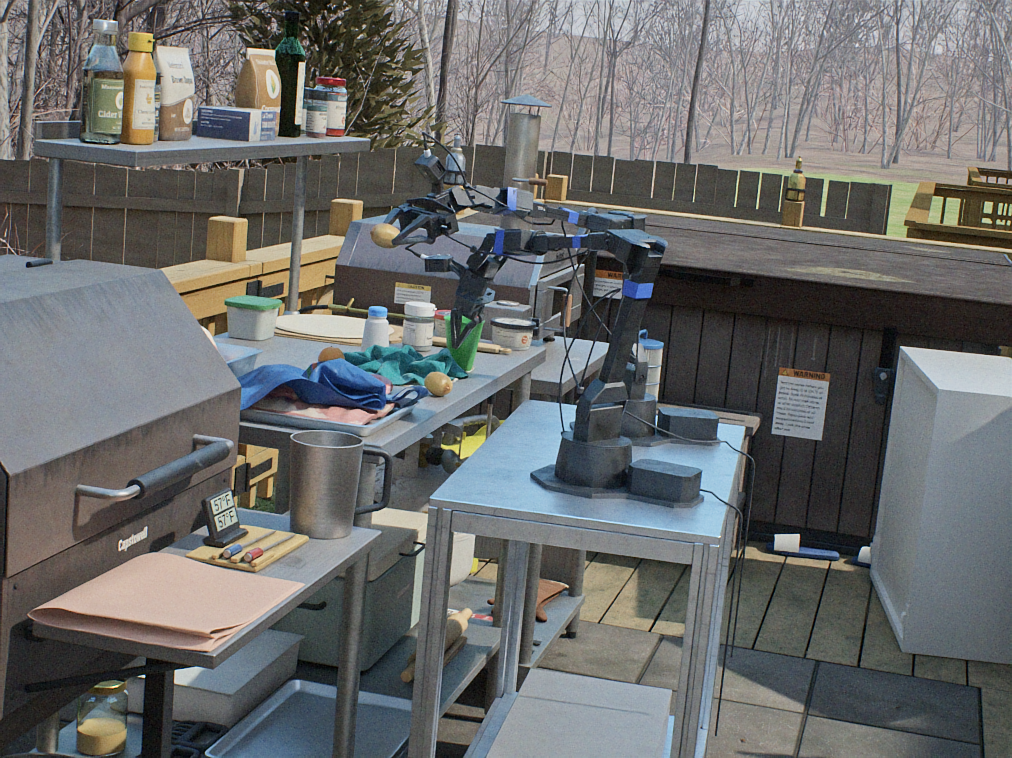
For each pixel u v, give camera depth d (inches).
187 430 94.23
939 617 185.21
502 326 146.79
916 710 168.95
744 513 226.44
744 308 220.21
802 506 224.24
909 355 203.18
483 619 155.31
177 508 94.88
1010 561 183.43
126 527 88.88
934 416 181.85
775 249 244.33
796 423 222.70
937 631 185.50
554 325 163.21
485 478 114.88
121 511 87.53
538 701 135.08
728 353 223.57
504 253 119.67
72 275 95.35
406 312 142.25
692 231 257.29
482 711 158.26
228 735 121.92
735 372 223.73
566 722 131.23
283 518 99.50
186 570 87.13
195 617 79.65
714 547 105.71
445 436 197.95
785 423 223.07
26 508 77.90
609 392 113.93
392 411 117.06
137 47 112.47
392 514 151.34
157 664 78.36
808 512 224.19
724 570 141.65
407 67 843.10
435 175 118.89
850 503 222.56
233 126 128.84
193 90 123.59
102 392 87.07
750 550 222.28
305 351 137.59
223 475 100.70
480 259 120.42
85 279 94.27
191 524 97.07
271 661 130.83
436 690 110.73
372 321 135.07
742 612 195.51
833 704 168.53
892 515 206.80
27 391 81.27
